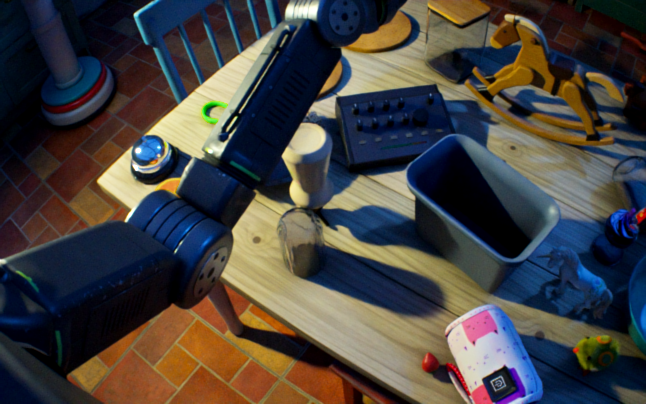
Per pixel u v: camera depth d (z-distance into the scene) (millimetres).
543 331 700
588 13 2506
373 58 1083
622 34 2291
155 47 1039
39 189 1916
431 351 698
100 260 346
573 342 684
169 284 432
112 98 2222
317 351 1481
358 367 695
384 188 873
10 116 2174
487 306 645
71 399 133
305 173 721
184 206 480
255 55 1111
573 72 796
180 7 1041
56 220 1813
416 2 1217
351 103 939
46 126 2152
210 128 981
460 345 631
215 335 1522
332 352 717
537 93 1002
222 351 1489
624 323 691
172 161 915
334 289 766
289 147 704
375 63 1072
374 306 746
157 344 1504
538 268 765
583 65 1060
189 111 1015
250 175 504
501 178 720
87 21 2701
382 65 1067
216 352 1487
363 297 756
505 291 746
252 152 508
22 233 1783
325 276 780
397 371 684
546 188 856
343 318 737
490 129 945
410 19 1170
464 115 969
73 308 292
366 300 753
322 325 732
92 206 1845
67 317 287
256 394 1404
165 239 447
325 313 743
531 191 689
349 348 709
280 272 787
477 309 640
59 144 2068
